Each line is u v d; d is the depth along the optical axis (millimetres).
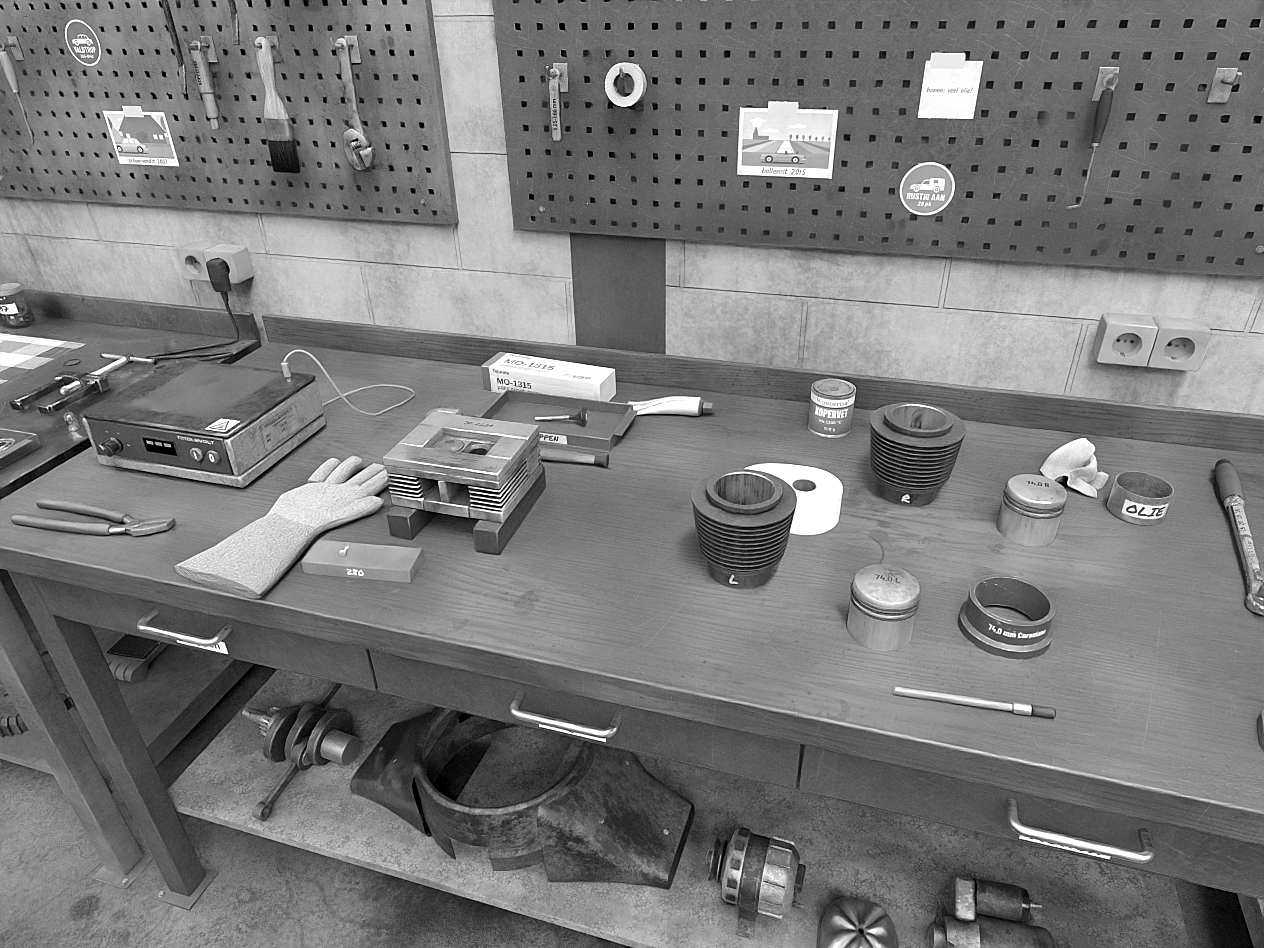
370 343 1739
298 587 1099
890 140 1282
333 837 1558
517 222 1532
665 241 1489
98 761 1720
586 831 1398
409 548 1133
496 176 1521
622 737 1052
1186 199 1206
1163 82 1146
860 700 911
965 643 982
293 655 1173
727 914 1415
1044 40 1162
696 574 1103
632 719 1030
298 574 1123
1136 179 1212
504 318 1665
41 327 1928
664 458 1359
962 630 995
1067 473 1255
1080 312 1343
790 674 946
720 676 946
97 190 1781
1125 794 819
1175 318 1302
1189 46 1118
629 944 1391
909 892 1440
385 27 1425
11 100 1731
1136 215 1234
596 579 1099
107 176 1755
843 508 1225
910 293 1407
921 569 1100
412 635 1020
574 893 1453
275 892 1707
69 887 1727
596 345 1635
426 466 1131
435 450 1158
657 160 1401
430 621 1036
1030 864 1479
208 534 1207
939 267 1372
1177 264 1250
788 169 1346
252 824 1585
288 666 1190
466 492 1177
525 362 1572
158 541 1195
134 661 1912
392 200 1585
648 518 1215
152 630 1179
